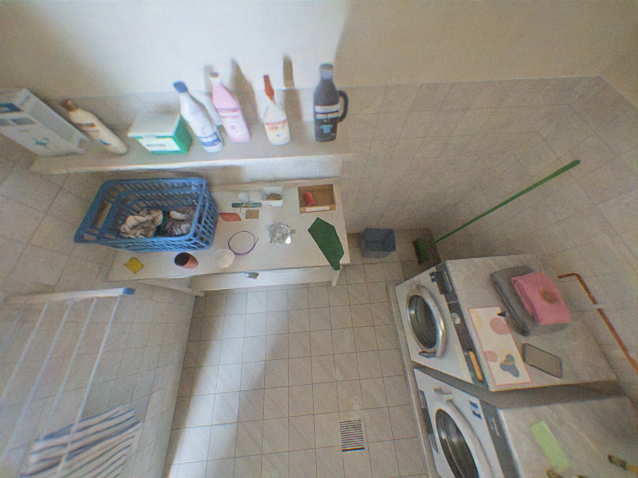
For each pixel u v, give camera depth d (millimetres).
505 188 1346
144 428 1296
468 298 992
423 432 1423
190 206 1129
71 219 984
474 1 646
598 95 891
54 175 931
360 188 1488
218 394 1605
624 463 713
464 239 1744
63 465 575
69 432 658
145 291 1374
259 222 1247
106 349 1101
